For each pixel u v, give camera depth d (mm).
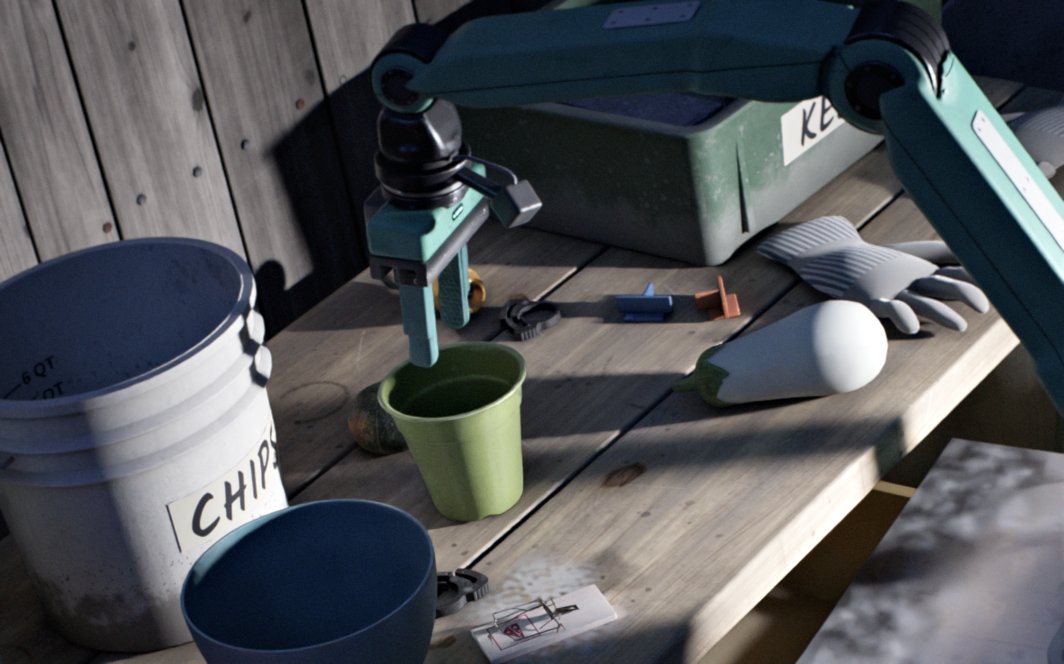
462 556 2012
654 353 2212
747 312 2241
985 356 2152
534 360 2237
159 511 1900
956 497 2194
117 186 2241
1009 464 2220
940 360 2124
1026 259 1702
